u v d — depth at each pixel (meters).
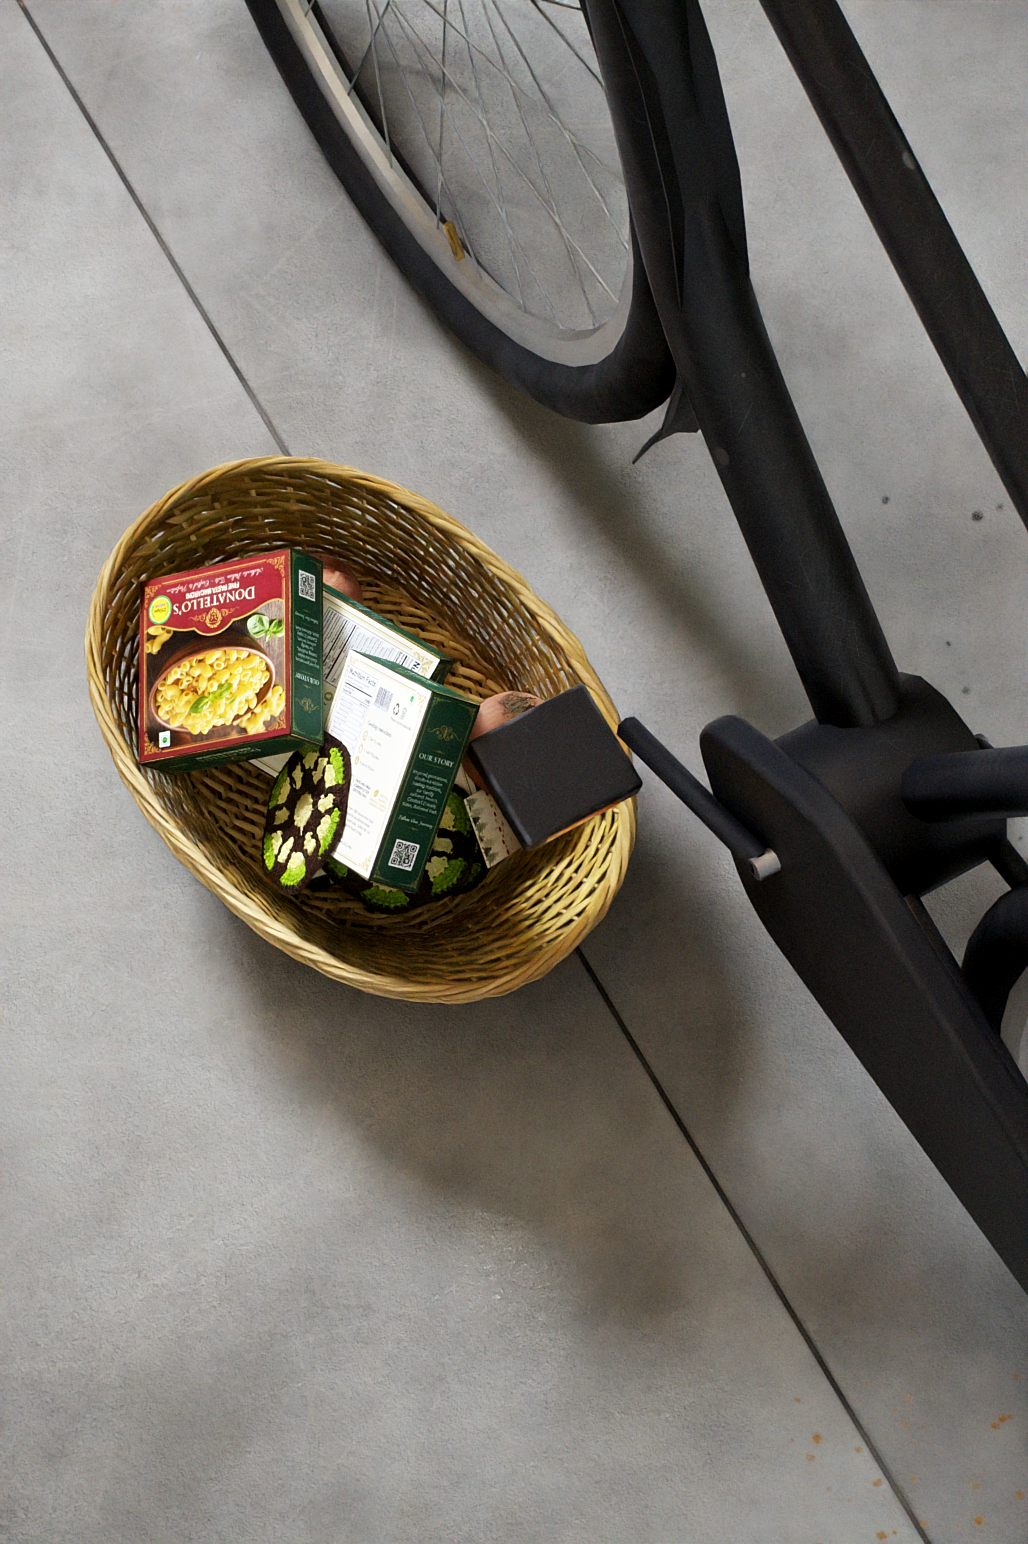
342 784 2.374
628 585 2.584
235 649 2.419
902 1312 2.471
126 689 2.565
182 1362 2.460
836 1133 2.498
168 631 2.456
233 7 2.682
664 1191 2.488
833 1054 2.510
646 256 2.113
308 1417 2.452
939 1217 2.485
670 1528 2.437
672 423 2.281
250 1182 2.488
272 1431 2.450
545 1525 2.437
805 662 2.209
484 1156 2.493
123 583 2.475
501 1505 2.440
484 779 2.338
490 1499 2.441
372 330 2.626
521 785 2.327
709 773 2.273
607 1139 2.496
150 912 2.529
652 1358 2.463
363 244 2.640
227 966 2.521
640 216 2.093
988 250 2.642
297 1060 2.507
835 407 2.615
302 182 2.651
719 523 2.595
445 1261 2.476
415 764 2.316
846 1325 2.468
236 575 2.432
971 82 2.672
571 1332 2.466
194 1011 2.514
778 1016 2.516
